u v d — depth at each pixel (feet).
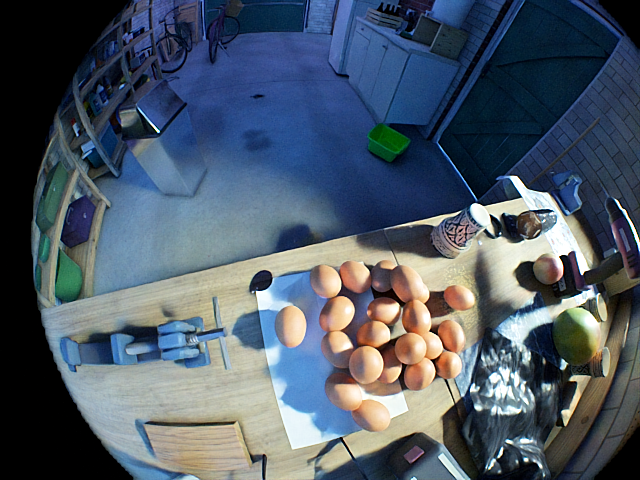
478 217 1.055
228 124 5.293
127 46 2.201
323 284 0.901
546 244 1.734
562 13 1.744
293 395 0.773
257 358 0.809
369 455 0.704
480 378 0.974
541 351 1.161
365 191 5.283
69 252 1.983
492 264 1.402
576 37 1.905
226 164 4.632
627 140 1.800
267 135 5.412
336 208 4.827
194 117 5.140
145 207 3.537
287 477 0.568
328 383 0.758
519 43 3.309
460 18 3.580
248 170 4.711
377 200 5.244
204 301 0.848
